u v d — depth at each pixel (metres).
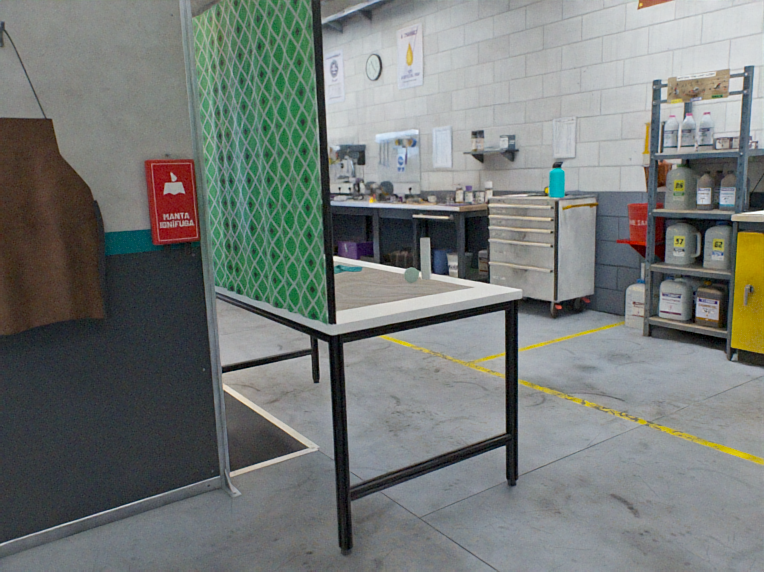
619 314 5.315
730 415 3.179
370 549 2.163
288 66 1.963
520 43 5.795
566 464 2.720
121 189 2.273
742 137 3.938
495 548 2.143
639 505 2.380
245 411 3.458
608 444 2.898
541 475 2.631
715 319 4.270
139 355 2.379
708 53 4.465
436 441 2.991
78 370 2.266
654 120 4.384
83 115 2.176
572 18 5.318
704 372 3.825
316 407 3.478
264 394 3.714
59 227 2.078
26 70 2.069
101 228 2.178
